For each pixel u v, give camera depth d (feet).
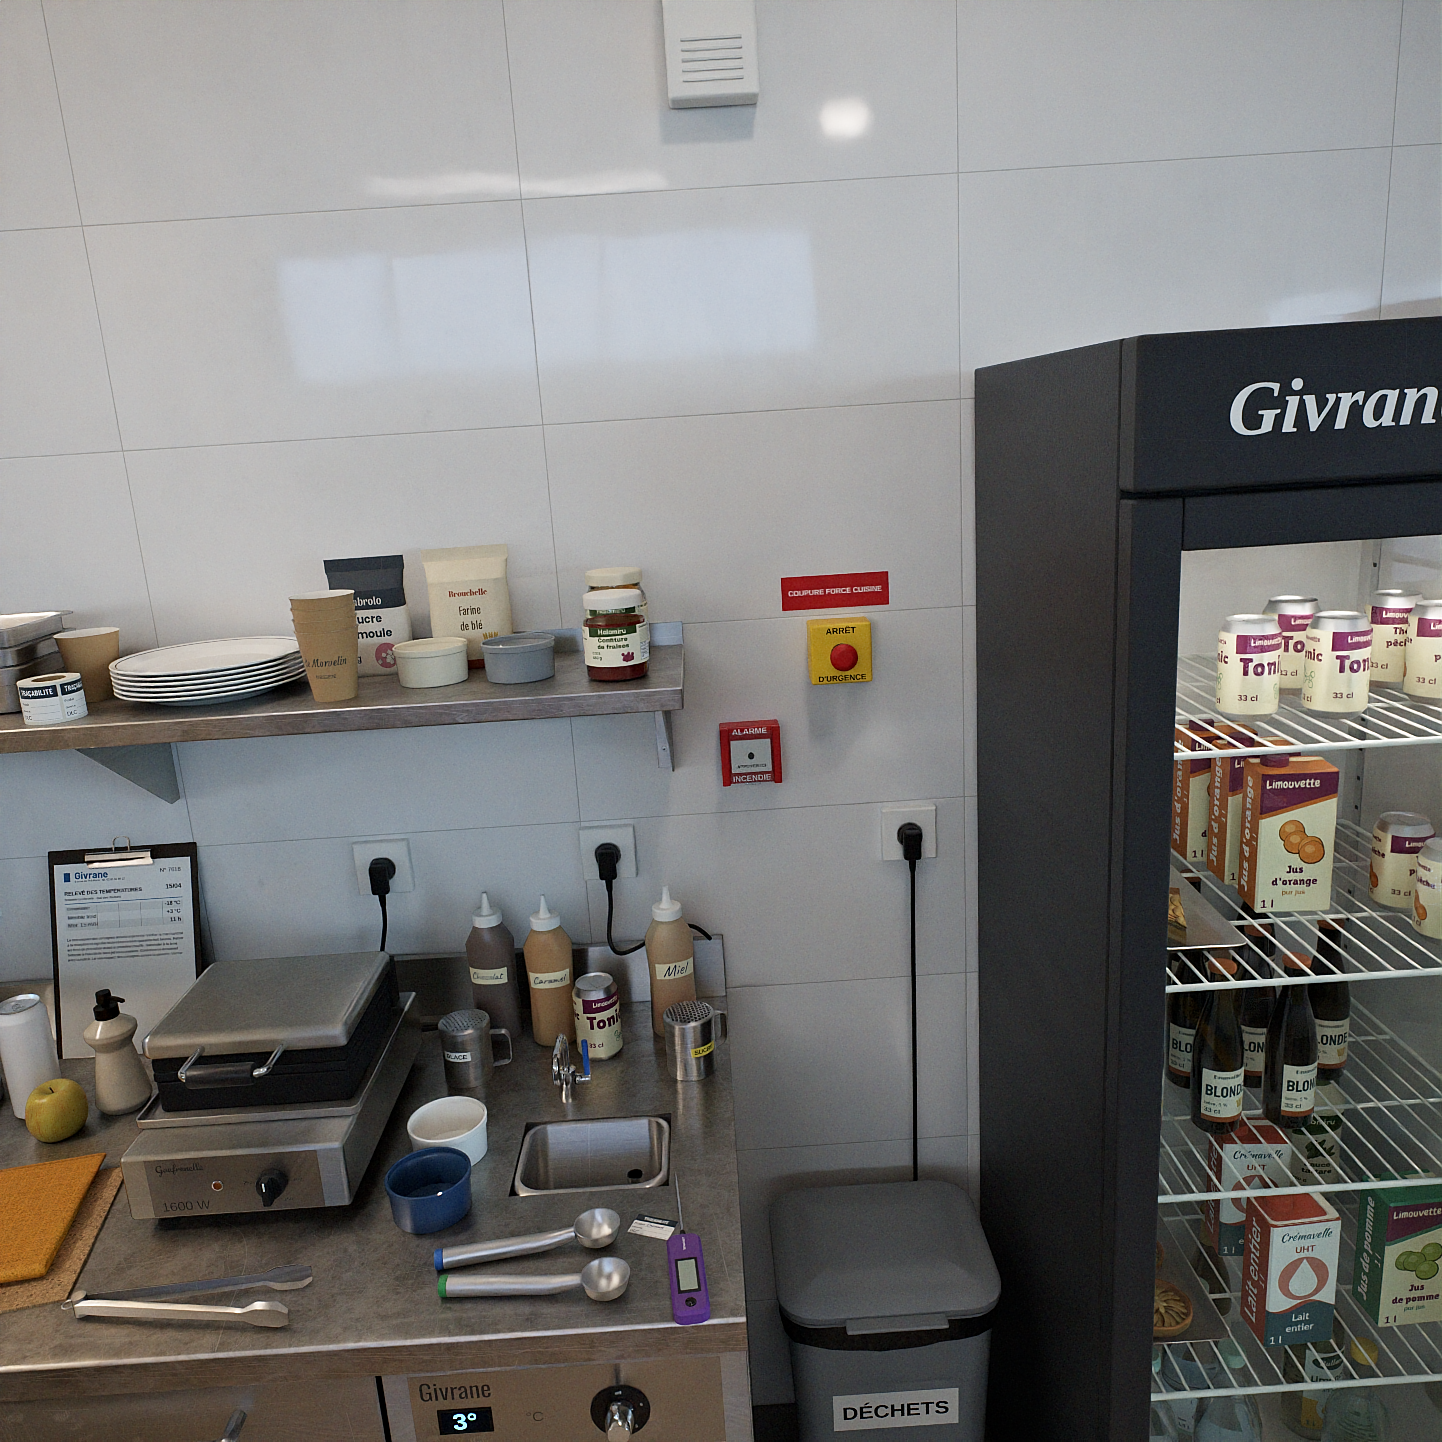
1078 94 5.166
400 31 5.043
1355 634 4.201
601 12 5.044
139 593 5.604
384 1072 5.015
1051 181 5.251
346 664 4.896
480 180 5.195
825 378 5.436
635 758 5.862
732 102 5.083
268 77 5.075
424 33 5.048
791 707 5.816
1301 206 5.301
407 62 5.073
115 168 5.149
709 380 5.426
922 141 5.198
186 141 5.129
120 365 5.350
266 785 5.852
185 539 5.547
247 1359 3.883
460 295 5.310
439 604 5.332
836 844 5.998
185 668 5.150
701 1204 4.475
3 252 5.222
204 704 4.977
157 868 5.895
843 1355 5.380
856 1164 6.459
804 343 5.396
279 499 5.512
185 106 5.095
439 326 5.341
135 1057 5.369
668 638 5.697
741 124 5.164
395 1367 3.905
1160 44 5.125
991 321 5.391
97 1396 3.983
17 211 5.182
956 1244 5.601
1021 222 5.290
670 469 5.520
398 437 5.456
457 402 5.424
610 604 4.852
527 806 5.910
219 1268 4.288
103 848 5.902
